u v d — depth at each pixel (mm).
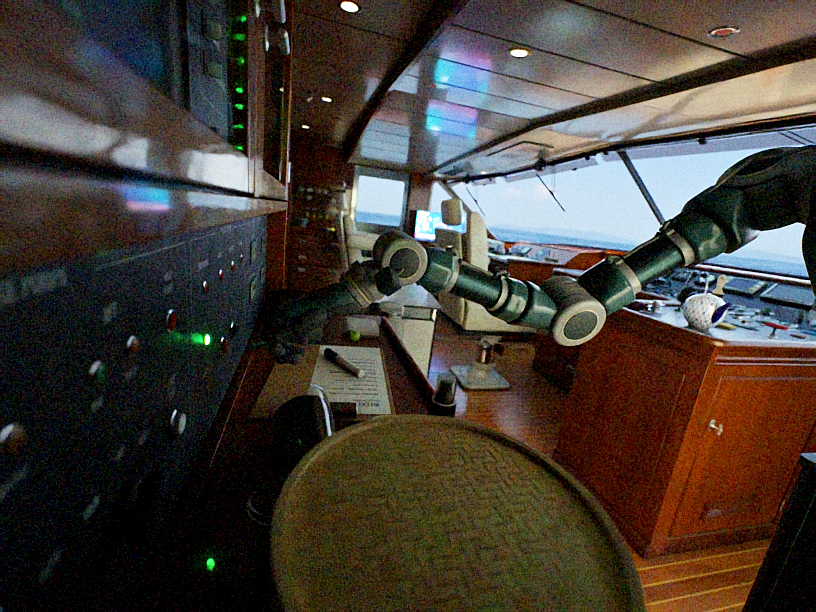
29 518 154
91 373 188
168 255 286
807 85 1416
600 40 1343
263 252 927
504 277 578
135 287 234
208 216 215
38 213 81
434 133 3172
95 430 198
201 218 201
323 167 4836
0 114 72
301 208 4896
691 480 1416
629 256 597
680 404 1357
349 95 2692
